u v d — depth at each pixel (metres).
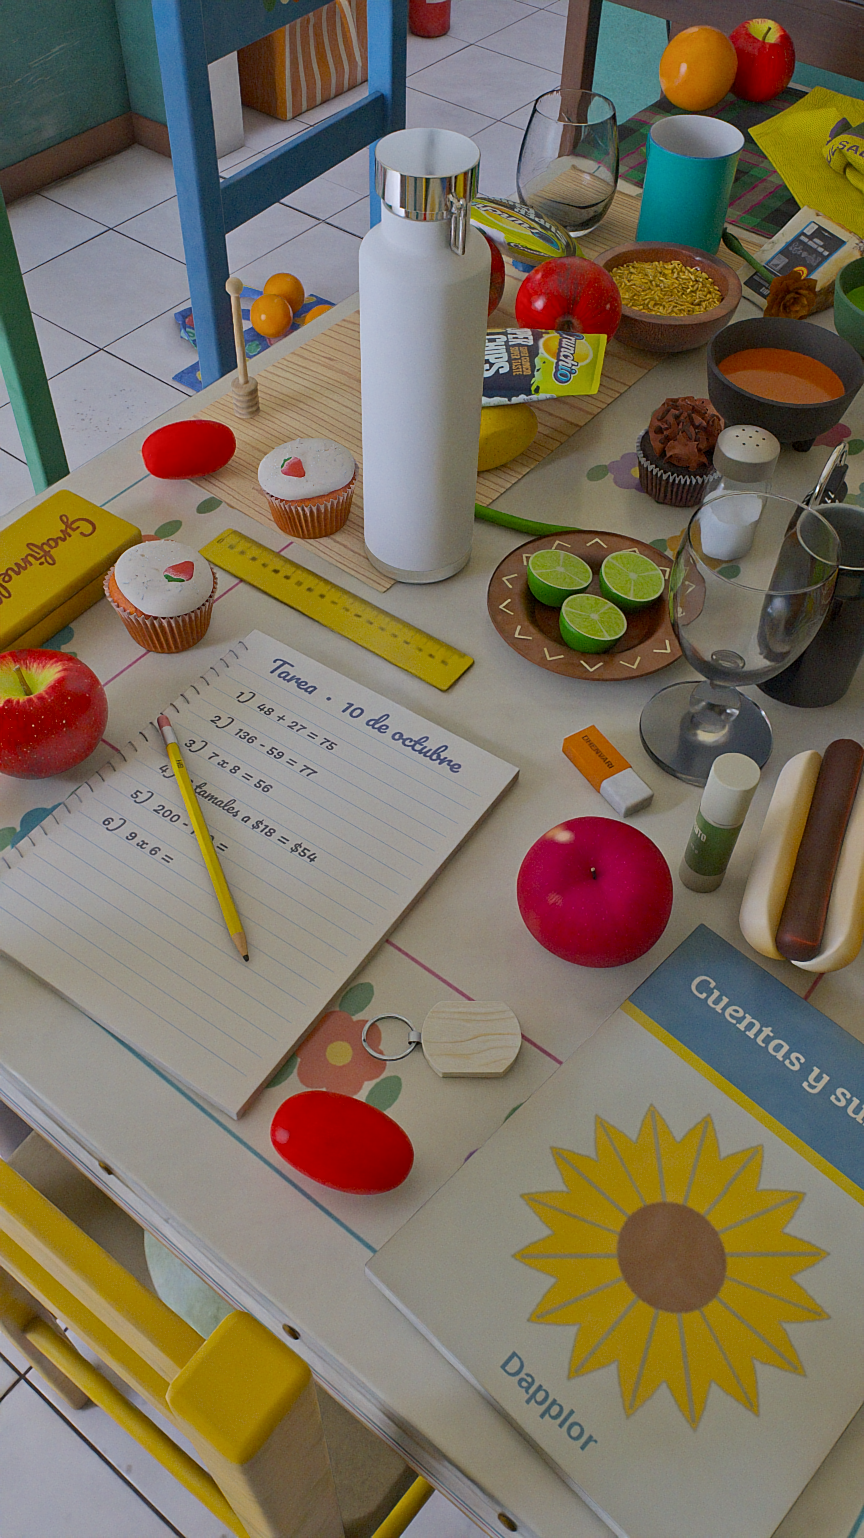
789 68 1.284
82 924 0.659
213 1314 0.824
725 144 1.061
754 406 0.886
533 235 0.982
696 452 0.860
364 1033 0.629
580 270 0.923
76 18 2.570
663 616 0.807
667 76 1.265
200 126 1.196
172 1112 0.604
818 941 0.619
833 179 1.213
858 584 0.695
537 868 0.625
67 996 0.633
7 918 0.660
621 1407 0.515
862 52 1.449
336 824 0.704
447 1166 0.591
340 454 0.845
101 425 2.182
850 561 0.755
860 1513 0.505
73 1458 1.180
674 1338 0.532
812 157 1.241
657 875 0.623
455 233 0.661
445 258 0.669
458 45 3.232
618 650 0.799
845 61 1.467
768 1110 0.598
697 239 1.071
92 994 0.633
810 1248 0.557
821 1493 0.509
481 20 3.340
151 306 2.423
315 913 0.667
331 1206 0.578
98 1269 0.422
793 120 1.269
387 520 0.802
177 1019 0.626
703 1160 0.582
